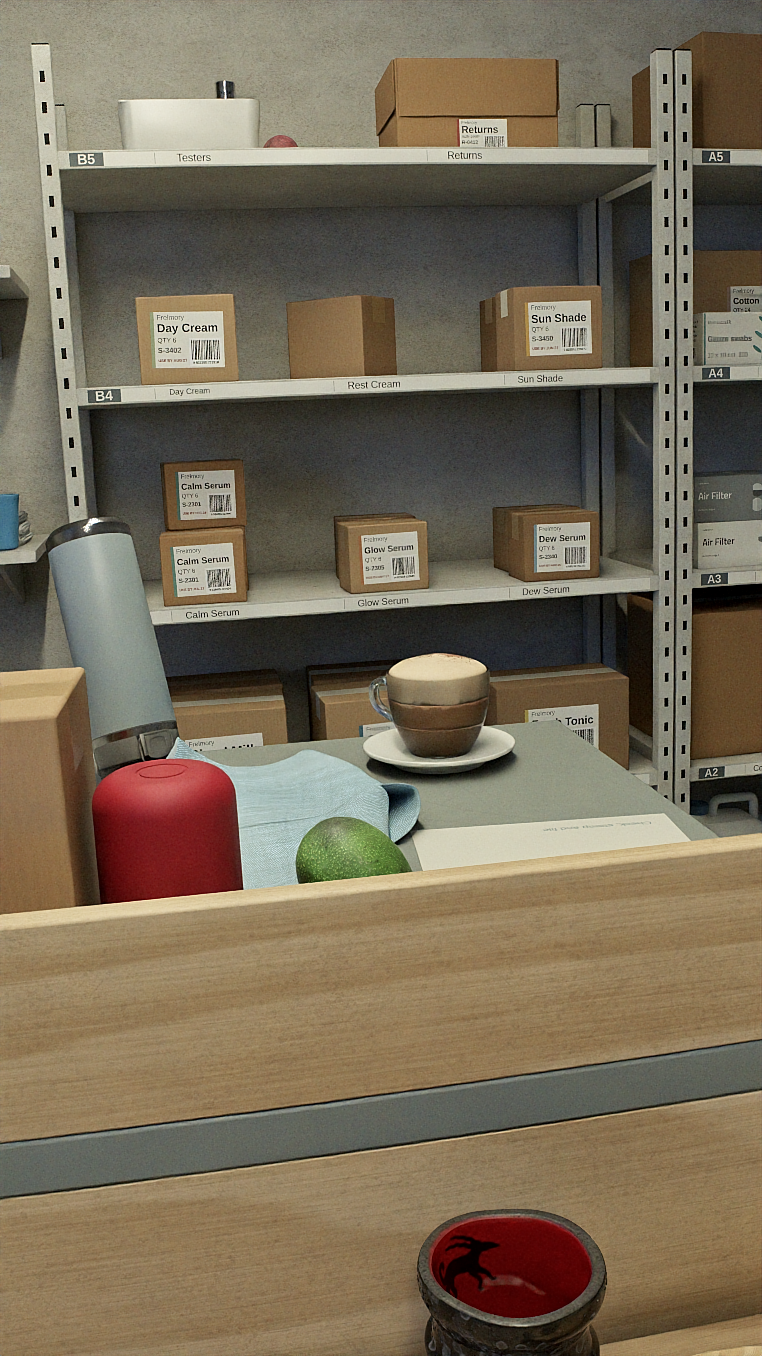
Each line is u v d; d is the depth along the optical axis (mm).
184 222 2495
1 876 698
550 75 2200
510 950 605
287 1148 604
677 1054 636
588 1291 534
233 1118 596
